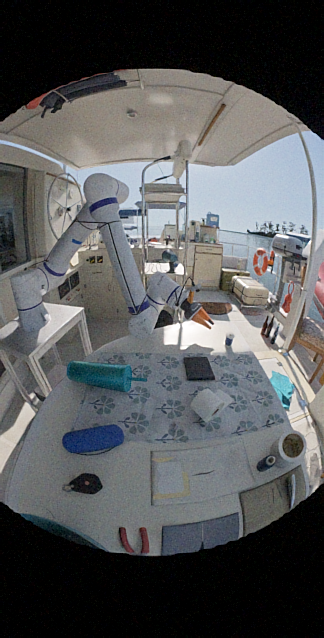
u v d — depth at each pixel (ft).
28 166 3.208
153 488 0.814
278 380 2.538
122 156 5.811
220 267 10.246
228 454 1.013
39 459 0.880
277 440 0.933
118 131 3.527
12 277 2.196
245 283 8.759
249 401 1.472
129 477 0.897
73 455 1.005
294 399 2.168
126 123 3.061
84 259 6.682
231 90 0.838
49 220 4.046
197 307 2.462
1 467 1.635
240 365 1.959
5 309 3.799
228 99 1.296
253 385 1.652
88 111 2.074
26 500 0.444
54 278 2.858
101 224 1.866
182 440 1.193
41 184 3.737
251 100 0.974
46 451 0.972
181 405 1.525
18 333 2.466
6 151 2.036
